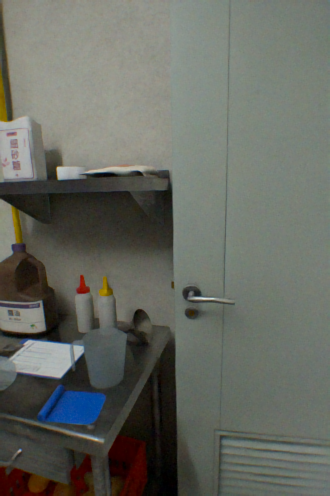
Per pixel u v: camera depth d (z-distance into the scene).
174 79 0.667
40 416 0.565
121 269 1.039
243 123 0.666
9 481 0.927
